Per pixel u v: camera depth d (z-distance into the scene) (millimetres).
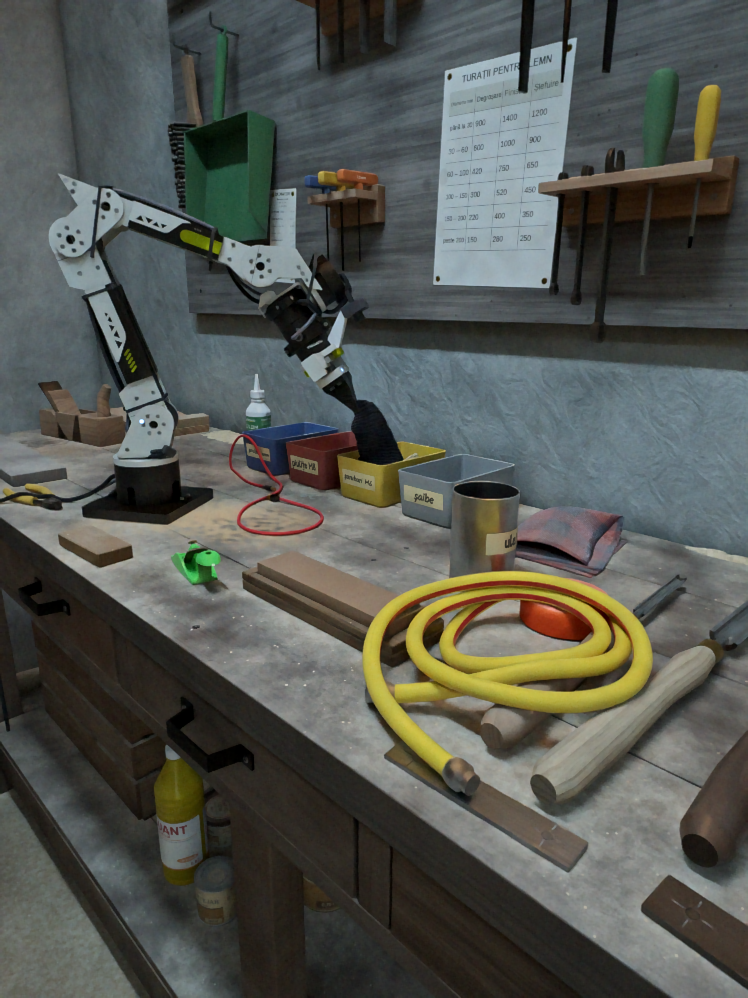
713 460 822
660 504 881
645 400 868
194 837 1121
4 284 1873
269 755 608
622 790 426
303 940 794
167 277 1670
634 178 720
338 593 632
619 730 441
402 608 581
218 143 1344
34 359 1962
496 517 683
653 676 518
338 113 1109
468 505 687
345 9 1032
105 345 959
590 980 332
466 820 401
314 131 1158
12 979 1180
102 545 796
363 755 457
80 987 1167
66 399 1517
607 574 767
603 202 808
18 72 1775
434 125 979
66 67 1829
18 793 1480
